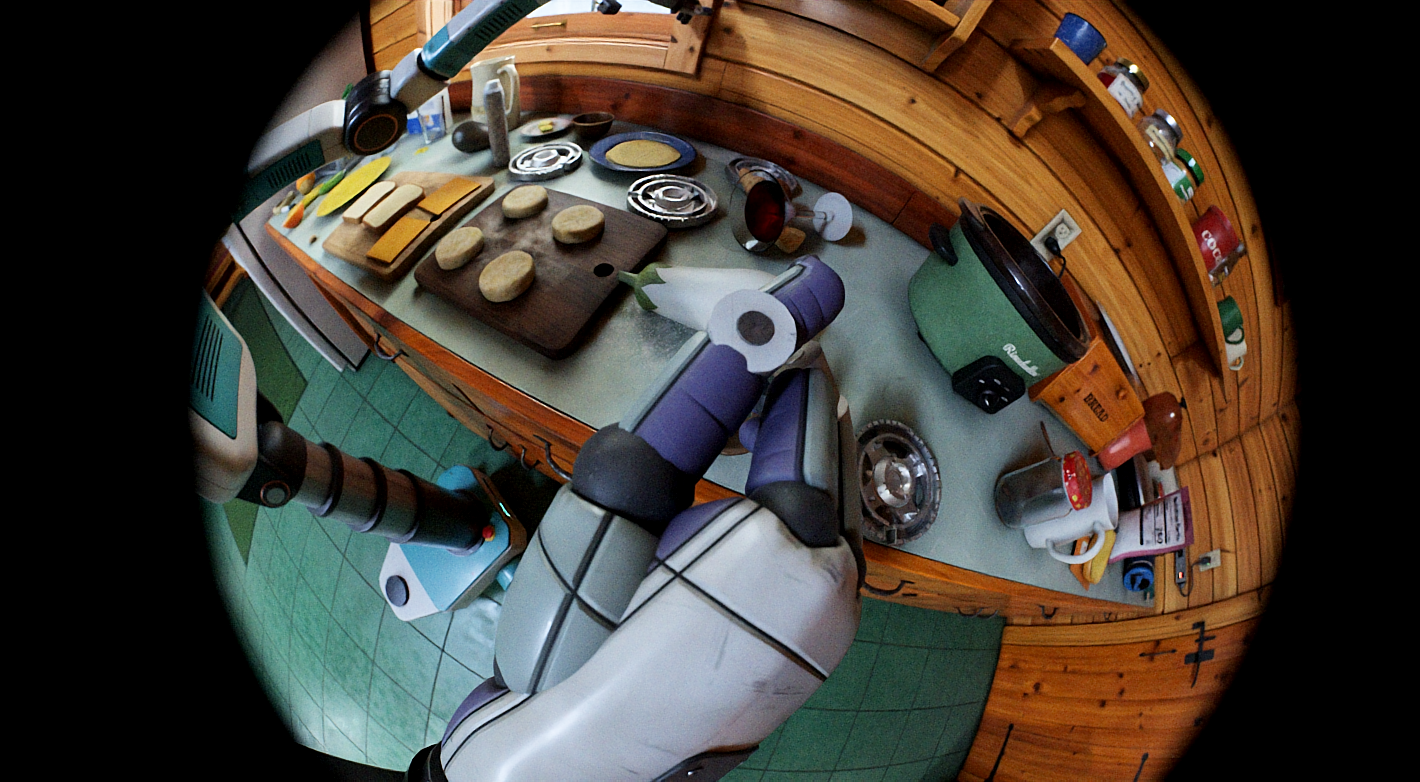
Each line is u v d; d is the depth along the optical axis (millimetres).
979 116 316
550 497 993
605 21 341
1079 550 368
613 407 273
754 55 356
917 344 423
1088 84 105
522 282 258
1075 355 259
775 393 72
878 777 780
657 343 310
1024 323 268
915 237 565
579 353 283
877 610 1133
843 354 371
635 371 292
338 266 211
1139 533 354
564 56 353
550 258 294
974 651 1140
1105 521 232
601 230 321
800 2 240
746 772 734
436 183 297
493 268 253
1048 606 496
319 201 212
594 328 298
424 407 934
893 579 463
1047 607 516
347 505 247
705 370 55
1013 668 1012
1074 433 507
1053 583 336
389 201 244
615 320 307
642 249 330
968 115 325
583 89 431
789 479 54
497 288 245
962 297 322
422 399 941
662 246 359
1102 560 343
